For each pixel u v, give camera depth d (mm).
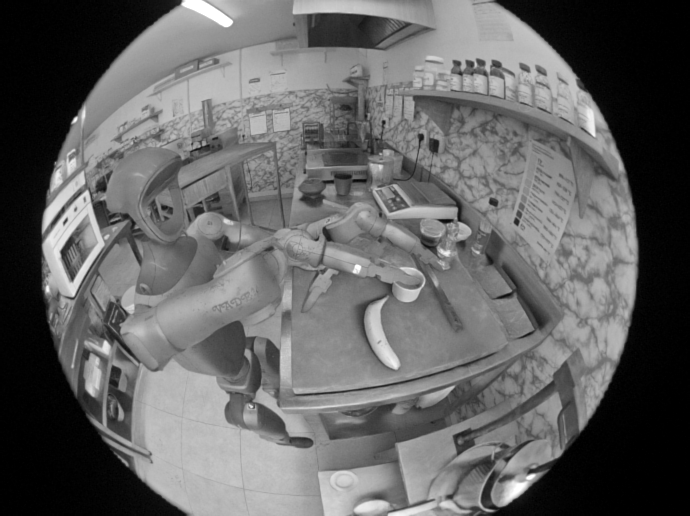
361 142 2105
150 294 253
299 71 2131
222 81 2007
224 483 602
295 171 2982
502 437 404
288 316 522
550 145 349
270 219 2723
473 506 136
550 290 433
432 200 843
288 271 643
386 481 550
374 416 875
